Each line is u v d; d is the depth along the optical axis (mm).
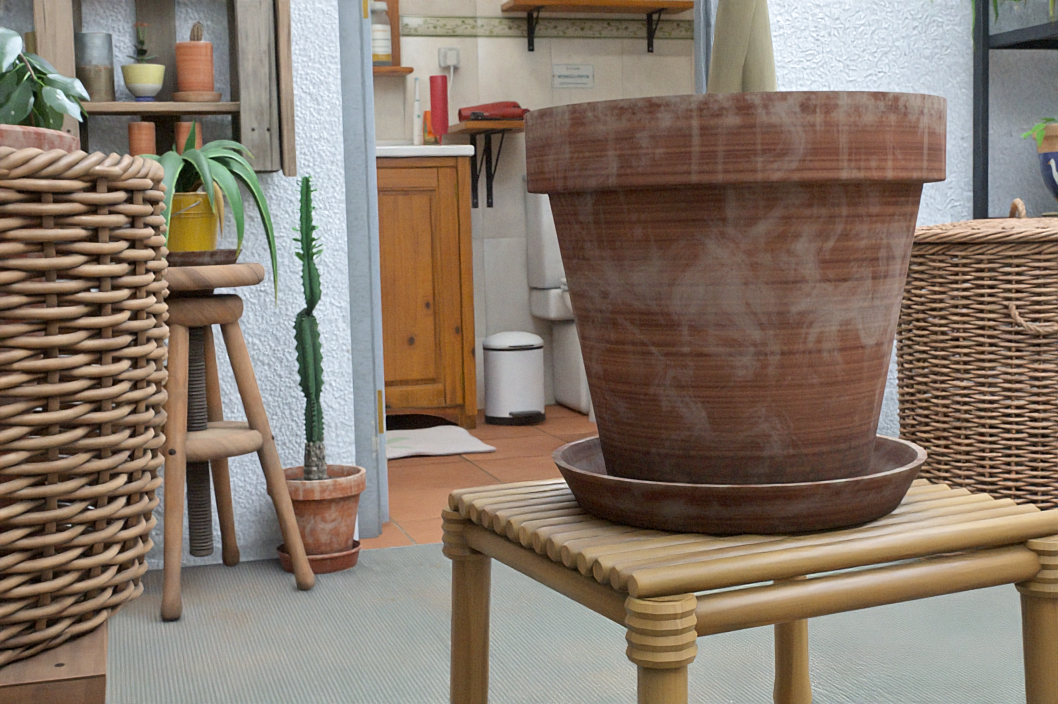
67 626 750
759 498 673
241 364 2384
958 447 2411
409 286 4153
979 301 2362
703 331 681
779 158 645
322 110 2639
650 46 4777
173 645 2129
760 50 747
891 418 3044
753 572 639
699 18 2981
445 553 822
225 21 2576
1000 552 701
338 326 2680
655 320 690
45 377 712
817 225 667
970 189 3055
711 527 687
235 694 1899
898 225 698
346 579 2495
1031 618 715
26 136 745
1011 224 2385
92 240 973
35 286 695
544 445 3930
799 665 925
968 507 739
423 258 4159
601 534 703
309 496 2501
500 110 4556
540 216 4549
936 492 775
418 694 1879
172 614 2248
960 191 3048
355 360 2795
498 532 756
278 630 2193
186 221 2331
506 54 4640
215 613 2298
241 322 2628
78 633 760
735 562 638
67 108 1007
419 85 4565
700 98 646
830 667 1946
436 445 3922
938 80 3011
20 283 690
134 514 795
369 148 2866
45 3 2369
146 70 2445
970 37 3025
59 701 696
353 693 1890
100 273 737
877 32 2961
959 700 1802
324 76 2635
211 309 2324
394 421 4480
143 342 794
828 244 671
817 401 693
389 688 1907
